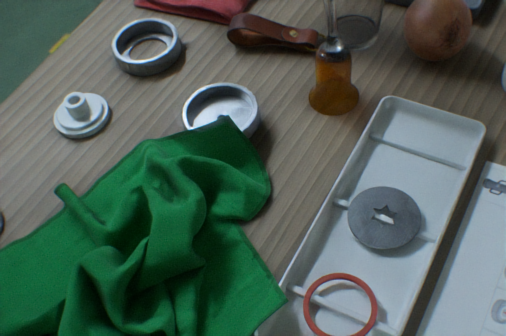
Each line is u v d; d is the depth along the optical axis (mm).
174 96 713
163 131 683
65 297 568
